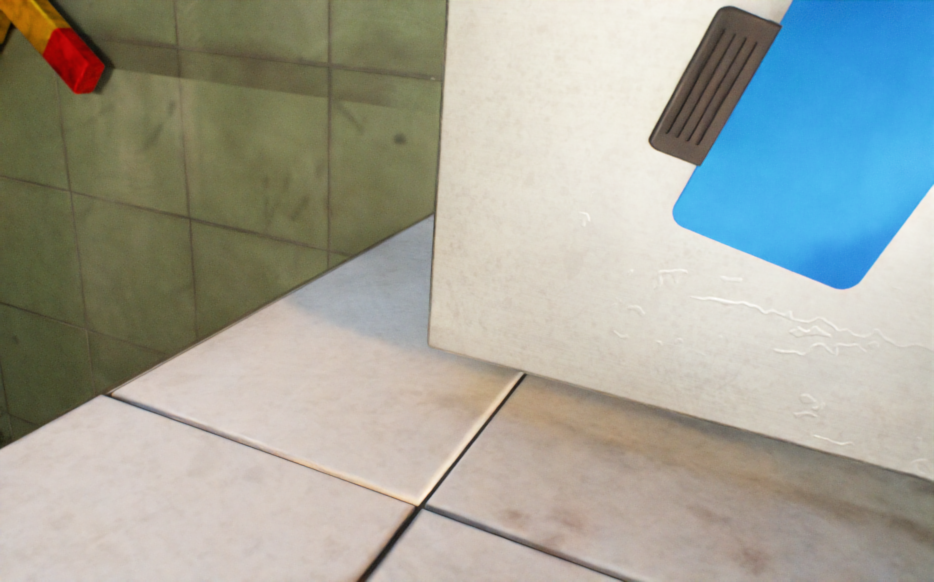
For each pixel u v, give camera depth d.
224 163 1.305
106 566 0.244
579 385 0.307
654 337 0.287
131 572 0.243
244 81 1.234
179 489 0.282
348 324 0.424
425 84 1.101
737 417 0.283
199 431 0.318
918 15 0.207
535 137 0.283
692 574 0.257
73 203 1.499
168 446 0.307
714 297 0.273
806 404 0.271
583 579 0.251
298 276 1.312
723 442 0.334
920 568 0.267
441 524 0.272
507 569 0.253
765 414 0.278
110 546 0.253
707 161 0.232
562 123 0.277
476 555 0.259
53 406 1.735
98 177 1.447
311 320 0.426
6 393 1.799
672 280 0.278
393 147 1.155
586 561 0.261
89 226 1.499
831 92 0.219
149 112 1.342
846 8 0.208
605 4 0.258
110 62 1.344
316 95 1.185
